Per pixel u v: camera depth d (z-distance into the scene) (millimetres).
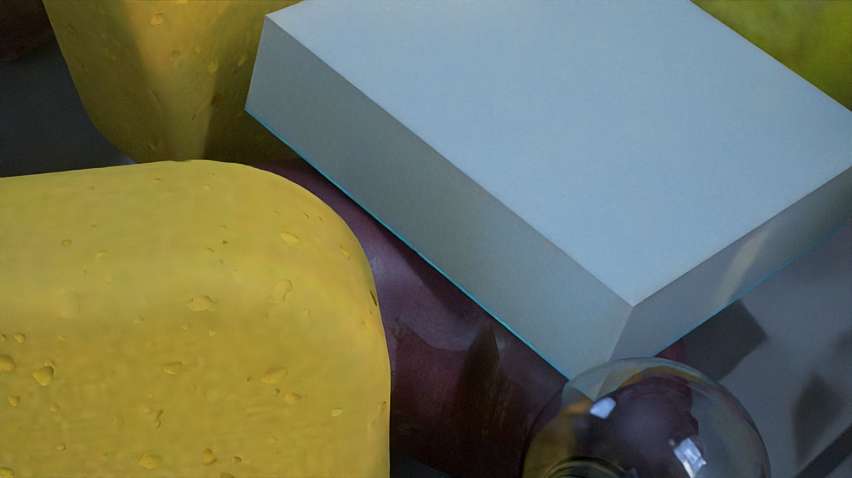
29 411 294
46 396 293
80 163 442
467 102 351
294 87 358
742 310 430
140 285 285
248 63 386
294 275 293
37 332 284
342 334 299
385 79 350
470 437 362
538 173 339
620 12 393
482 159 338
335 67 349
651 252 329
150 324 288
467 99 352
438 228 344
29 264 286
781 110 379
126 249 289
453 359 354
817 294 433
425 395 358
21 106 449
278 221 302
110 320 286
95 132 446
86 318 285
